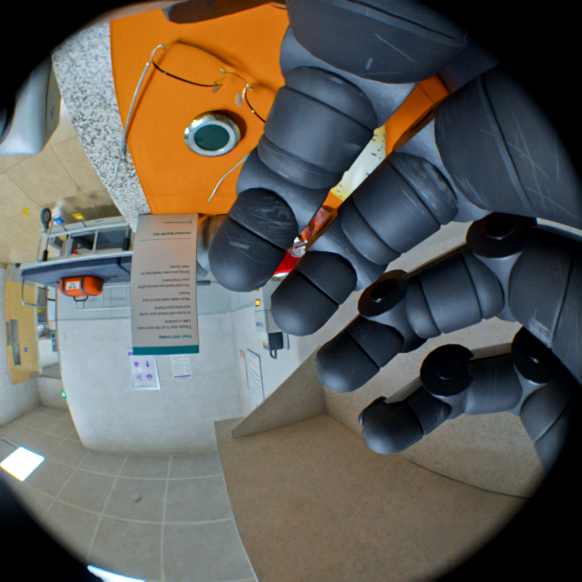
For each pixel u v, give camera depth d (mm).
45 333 3644
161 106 84
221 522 728
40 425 919
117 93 54
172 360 1775
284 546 92
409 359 240
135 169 146
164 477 1146
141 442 1450
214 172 184
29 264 684
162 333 228
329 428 374
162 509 726
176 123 106
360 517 118
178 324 237
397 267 261
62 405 1692
